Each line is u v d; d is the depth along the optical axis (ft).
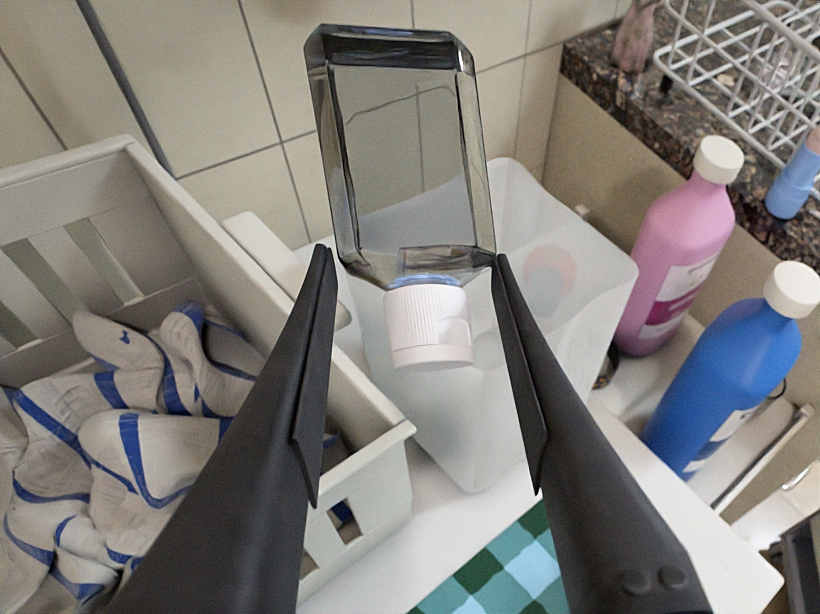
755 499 2.947
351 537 1.347
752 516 4.951
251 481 0.286
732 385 1.479
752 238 2.037
